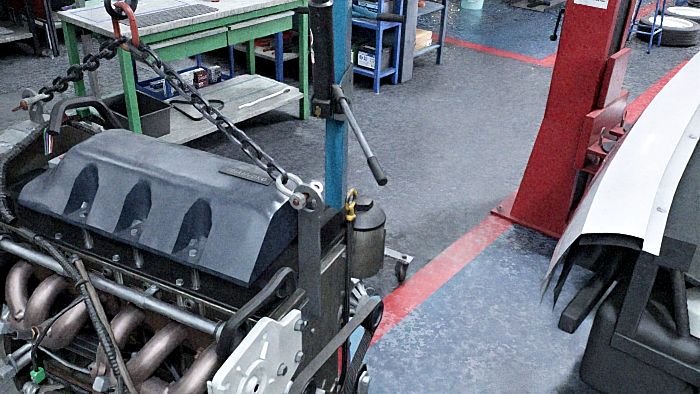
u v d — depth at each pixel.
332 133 2.545
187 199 0.996
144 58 1.014
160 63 1.003
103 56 1.066
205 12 3.548
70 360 1.328
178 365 1.213
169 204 1.007
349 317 1.301
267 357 0.938
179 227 0.993
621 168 1.296
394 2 4.957
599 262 1.534
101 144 1.104
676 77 1.625
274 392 0.994
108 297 1.120
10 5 5.717
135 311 1.074
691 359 1.232
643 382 1.316
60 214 1.078
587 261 1.547
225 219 0.967
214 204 0.978
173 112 4.038
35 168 1.255
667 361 1.257
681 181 1.268
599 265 1.531
